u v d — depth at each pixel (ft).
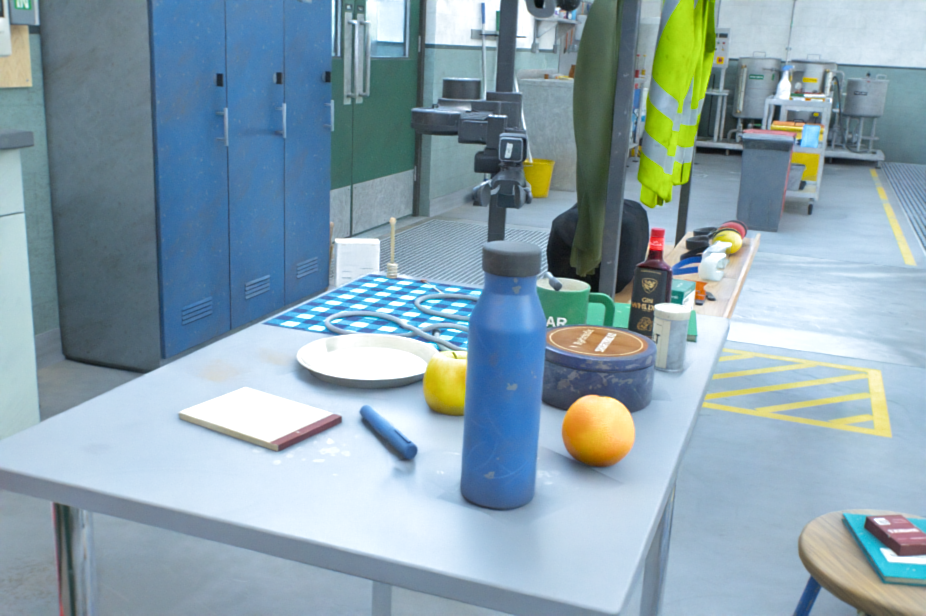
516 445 2.907
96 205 10.683
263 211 12.399
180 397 3.752
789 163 23.435
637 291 4.584
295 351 4.367
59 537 3.302
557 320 4.434
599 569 2.655
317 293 14.245
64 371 11.008
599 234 7.999
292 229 13.163
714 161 36.534
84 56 10.277
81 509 3.296
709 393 11.325
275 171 12.544
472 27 22.885
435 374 3.668
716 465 9.337
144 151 10.298
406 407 3.763
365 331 4.709
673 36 7.507
